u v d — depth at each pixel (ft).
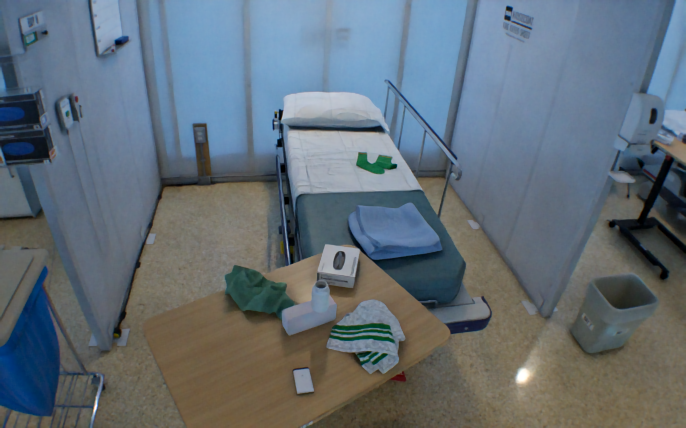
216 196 11.209
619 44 5.698
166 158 11.166
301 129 8.995
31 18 4.397
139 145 9.463
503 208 9.550
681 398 6.339
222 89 10.370
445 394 6.626
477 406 6.436
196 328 3.886
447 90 11.227
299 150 8.136
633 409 6.243
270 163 11.739
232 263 9.051
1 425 5.422
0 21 3.822
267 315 4.081
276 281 4.481
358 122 8.928
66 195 5.637
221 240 9.681
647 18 5.071
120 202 8.049
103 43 6.904
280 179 8.104
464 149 11.365
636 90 5.482
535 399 6.524
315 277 4.565
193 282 8.497
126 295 8.052
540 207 8.147
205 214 10.500
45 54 4.886
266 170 11.843
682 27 10.837
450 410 6.378
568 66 6.963
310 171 7.482
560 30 7.044
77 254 5.932
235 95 10.507
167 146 10.991
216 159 11.428
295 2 9.438
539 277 8.236
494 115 9.682
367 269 4.712
